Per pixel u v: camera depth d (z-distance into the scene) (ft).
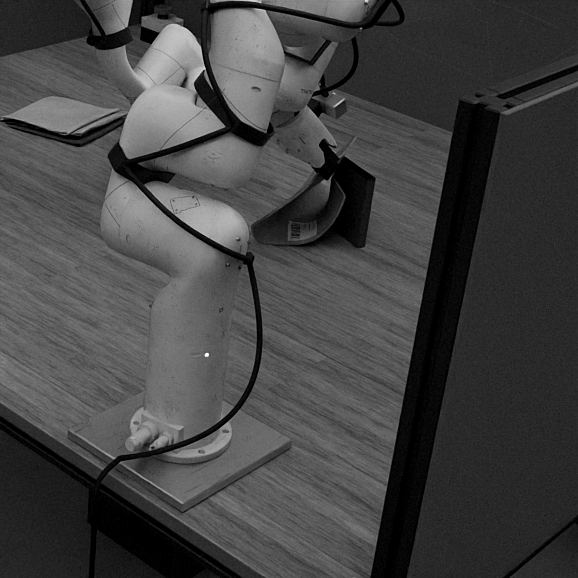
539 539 5.033
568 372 4.569
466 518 4.399
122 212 4.950
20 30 9.355
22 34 9.383
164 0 10.126
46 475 8.851
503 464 4.456
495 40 8.292
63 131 8.040
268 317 6.388
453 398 3.947
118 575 8.042
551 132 3.733
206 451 5.254
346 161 7.123
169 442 5.192
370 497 5.206
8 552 8.148
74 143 8.021
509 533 4.763
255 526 4.995
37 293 6.418
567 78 3.788
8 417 5.574
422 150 8.403
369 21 4.865
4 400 5.598
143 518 5.202
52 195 7.399
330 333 6.300
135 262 6.777
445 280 3.832
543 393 4.472
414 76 8.789
